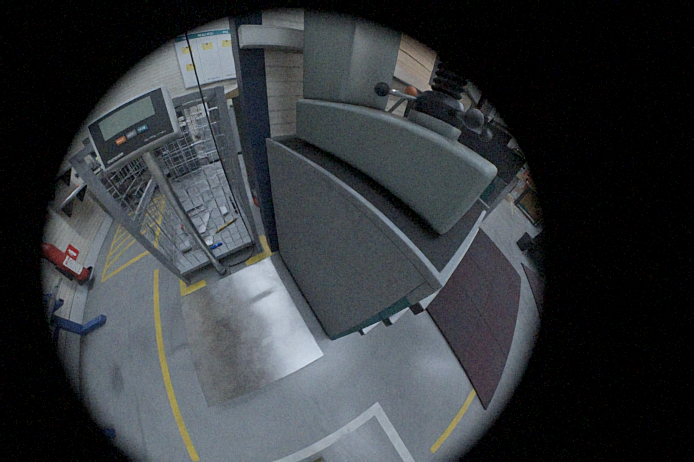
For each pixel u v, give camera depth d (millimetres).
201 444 427
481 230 1233
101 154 179
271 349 641
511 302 705
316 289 581
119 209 386
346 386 615
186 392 570
